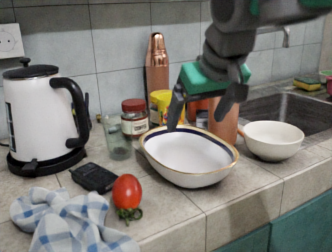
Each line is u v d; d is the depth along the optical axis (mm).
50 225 446
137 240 480
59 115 674
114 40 950
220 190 600
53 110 660
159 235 489
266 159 705
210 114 758
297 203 687
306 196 699
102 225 492
